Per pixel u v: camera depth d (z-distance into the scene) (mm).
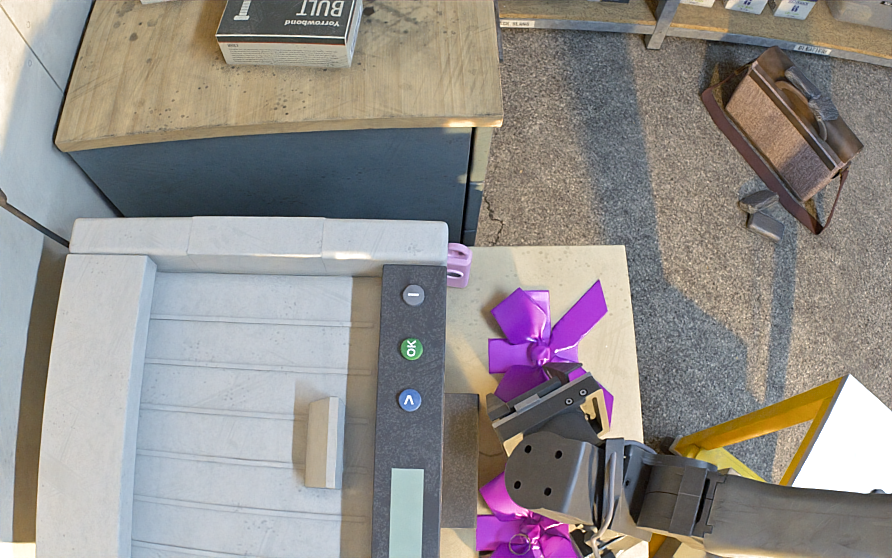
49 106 639
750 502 437
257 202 816
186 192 778
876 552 352
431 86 651
